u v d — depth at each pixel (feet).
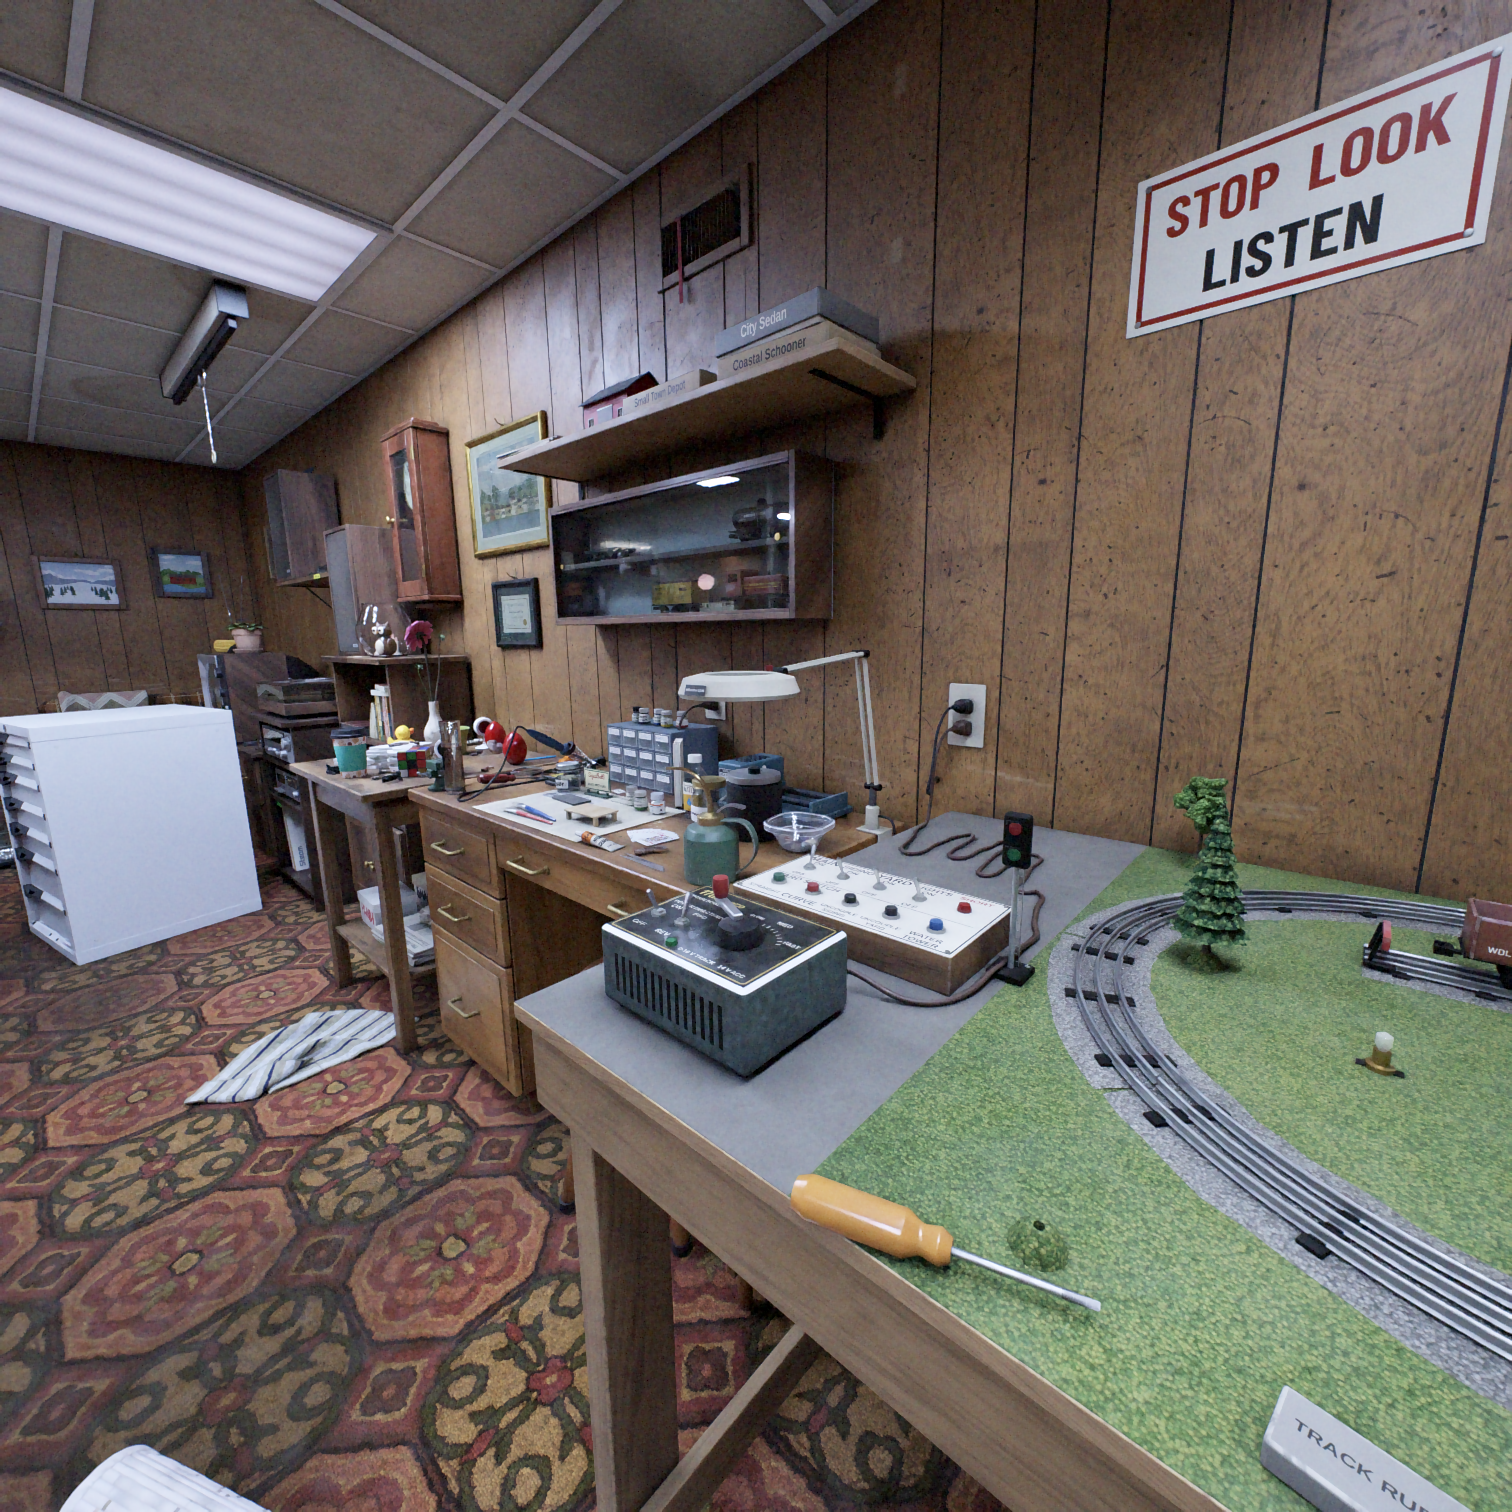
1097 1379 0.998
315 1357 3.530
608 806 4.824
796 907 2.413
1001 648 3.849
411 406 8.387
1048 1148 1.443
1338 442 2.779
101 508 12.755
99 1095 5.581
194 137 4.766
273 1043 6.161
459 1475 3.027
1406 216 2.559
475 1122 5.218
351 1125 5.203
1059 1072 1.689
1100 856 3.279
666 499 5.381
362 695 9.169
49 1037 6.406
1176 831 3.383
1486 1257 1.183
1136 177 3.107
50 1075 5.846
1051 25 3.246
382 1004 6.908
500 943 4.841
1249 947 2.333
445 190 5.366
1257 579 3.023
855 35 3.903
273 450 12.400
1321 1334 1.058
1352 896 2.680
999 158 3.484
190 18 3.852
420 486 7.692
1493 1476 0.879
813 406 4.234
